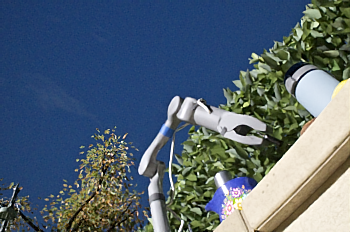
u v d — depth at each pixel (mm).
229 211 453
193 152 1262
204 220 1182
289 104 956
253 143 655
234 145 1064
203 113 755
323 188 277
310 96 474
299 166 281
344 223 243
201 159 1307
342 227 243
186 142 1238
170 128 888
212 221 1096
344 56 823
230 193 482
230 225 336
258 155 940
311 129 284
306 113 890
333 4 805
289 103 956
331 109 270
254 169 975
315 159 266
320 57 909
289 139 911
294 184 278
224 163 1088
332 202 262
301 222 284
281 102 972
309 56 988
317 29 940
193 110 784
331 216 257
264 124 650
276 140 634
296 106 889
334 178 270
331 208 260
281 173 298
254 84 1045
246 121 669
